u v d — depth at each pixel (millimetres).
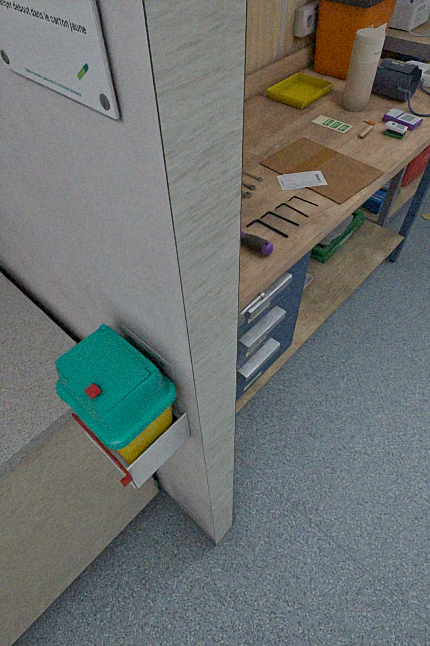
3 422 695
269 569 1317
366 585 1281
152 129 256
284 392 1715
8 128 423
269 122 1371
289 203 1086
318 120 1365
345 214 1076
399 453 1537
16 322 833
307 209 1067
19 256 769
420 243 2265
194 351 454
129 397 471
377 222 2202
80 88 274
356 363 1792
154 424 549
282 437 1592
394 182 1999
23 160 448
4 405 715
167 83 238
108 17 224
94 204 387
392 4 1469
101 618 1252
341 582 1288
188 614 1250
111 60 244
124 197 336
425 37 1622
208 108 273
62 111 322
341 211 1057
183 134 268
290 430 1609
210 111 276
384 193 2254
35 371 757
